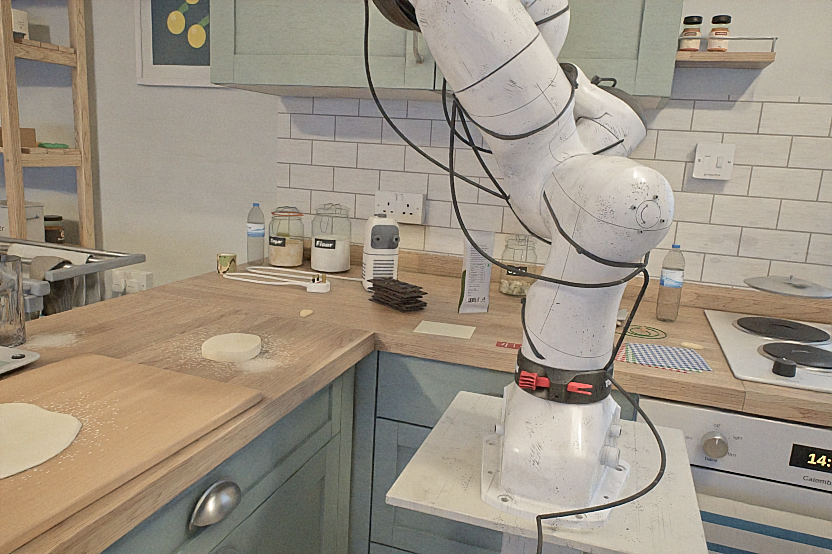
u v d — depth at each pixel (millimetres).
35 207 2033
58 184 2239
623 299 1645
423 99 1697
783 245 1527
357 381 1293
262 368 1004
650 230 629
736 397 1040
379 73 1441
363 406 1299
